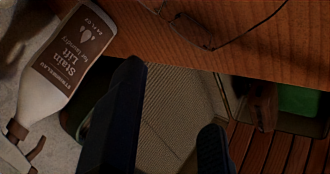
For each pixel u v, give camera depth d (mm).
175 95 804
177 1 291
